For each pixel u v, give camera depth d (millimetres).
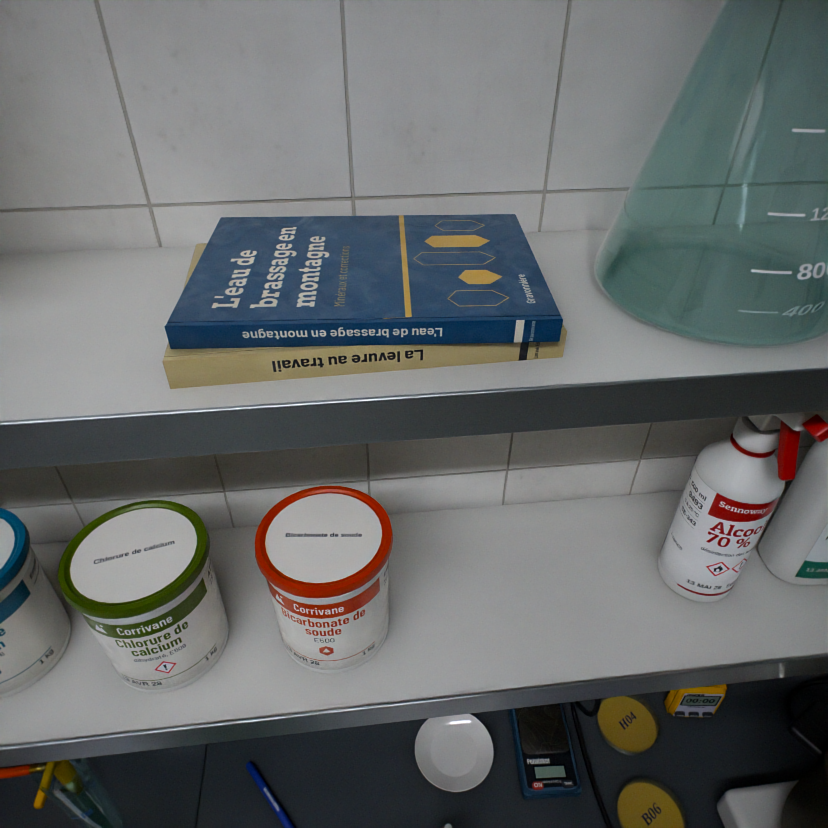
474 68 435
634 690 559
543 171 485
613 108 462
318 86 430
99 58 406
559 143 473
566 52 435
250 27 405
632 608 607
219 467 633
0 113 418
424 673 554
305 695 537
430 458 660
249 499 666
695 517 561
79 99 419
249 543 665
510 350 358
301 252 400
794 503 594
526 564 647
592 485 715
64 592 465
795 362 364
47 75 408
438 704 533
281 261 390
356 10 406
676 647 575
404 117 449
